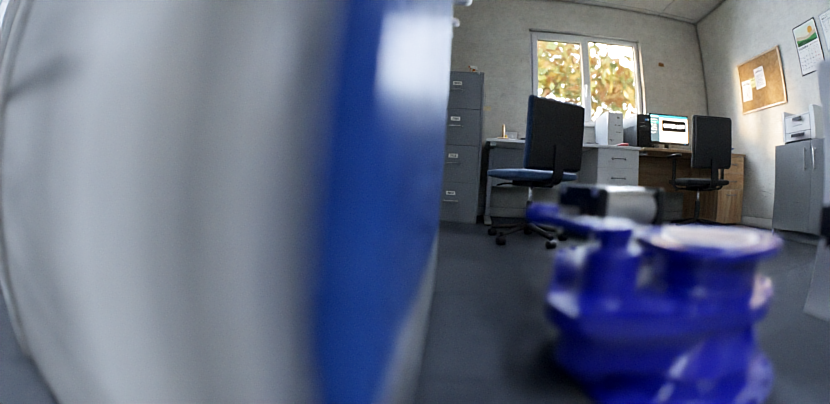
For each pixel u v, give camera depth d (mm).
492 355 607
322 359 166
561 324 413
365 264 170
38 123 112
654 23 3076
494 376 521
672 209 2850
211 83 102
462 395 460
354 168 175
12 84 172
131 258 66
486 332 725
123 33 71
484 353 617
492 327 754
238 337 99
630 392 373
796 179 1135
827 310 254
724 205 2135
